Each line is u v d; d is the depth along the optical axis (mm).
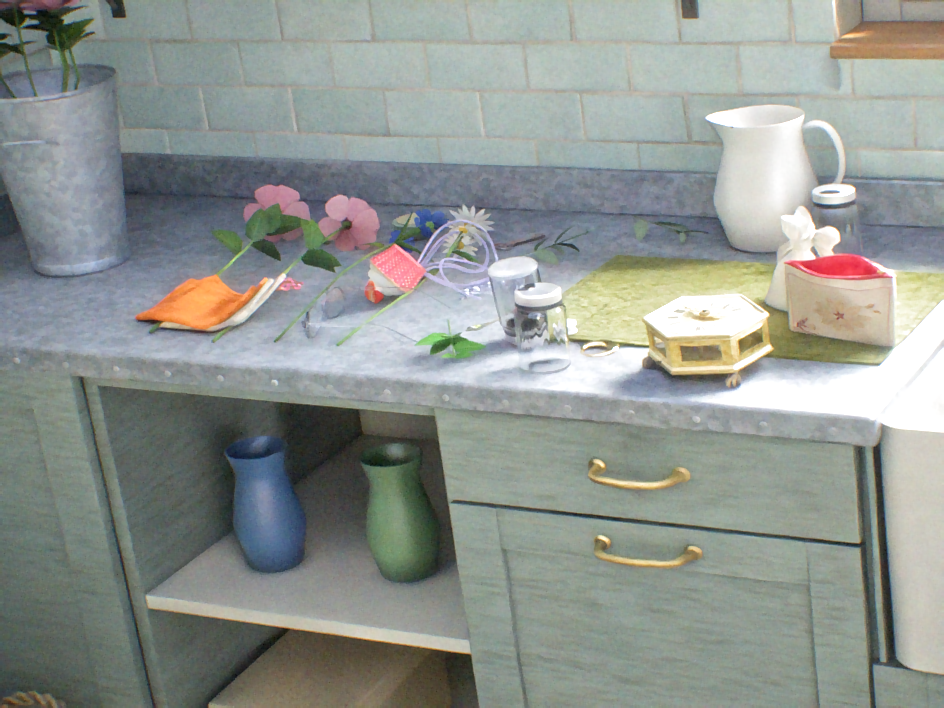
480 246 3002
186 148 3383
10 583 3046
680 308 2495
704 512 2486
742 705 2587
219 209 3304
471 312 2748
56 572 2997
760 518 2457
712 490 2469
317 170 3267
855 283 2455
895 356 2464
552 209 3120
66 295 2979
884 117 2868
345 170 3246
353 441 3404
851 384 2399
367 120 3218
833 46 2824
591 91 3040
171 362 2697
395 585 2916
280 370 2629
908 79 2832
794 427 2353
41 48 3347
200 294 2869
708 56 2940
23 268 3117
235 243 2977
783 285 2607
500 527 2622
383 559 2903
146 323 2833
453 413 2581
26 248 3210
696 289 2734
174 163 3378
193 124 3358
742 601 2524
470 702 3286
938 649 2407
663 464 2483
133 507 2926
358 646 3172
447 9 3082
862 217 2918
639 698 2649
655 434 2470
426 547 2896
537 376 2516
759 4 2877
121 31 3343
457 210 3175
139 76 3365
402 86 3168
